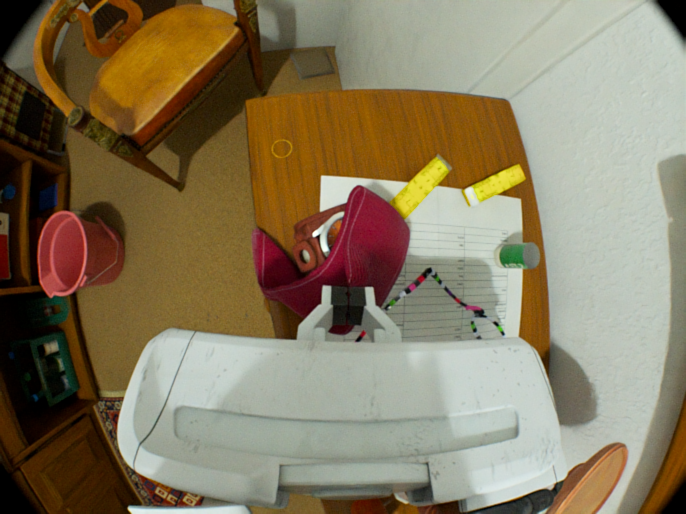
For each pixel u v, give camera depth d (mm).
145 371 95
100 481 744
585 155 227
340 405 100
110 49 560
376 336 137
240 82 1101
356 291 163
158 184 1040
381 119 270
